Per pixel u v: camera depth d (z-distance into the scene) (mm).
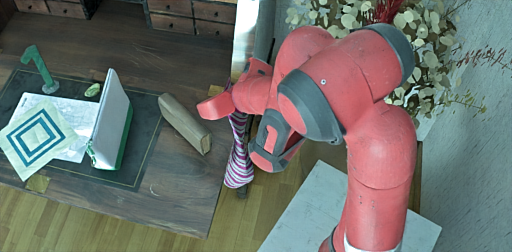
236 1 1353
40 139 1291
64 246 1924
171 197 1212
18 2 1543
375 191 696
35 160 1253
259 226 2013
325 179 1278
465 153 1565
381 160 631
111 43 1500
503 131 1262
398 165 639
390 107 641
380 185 677
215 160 1275
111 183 1227
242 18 1264
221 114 1096
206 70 1444
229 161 1301
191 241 1966
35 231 1952
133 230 1981
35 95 1378
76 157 1265
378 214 750
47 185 1214
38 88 1393
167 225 1170
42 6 1540
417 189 2073
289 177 2145
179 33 1528
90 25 1545
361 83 608
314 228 1200
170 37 1518
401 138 616
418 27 1131
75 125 1322
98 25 1545
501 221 1155
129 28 1538
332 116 606
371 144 624
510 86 1260
